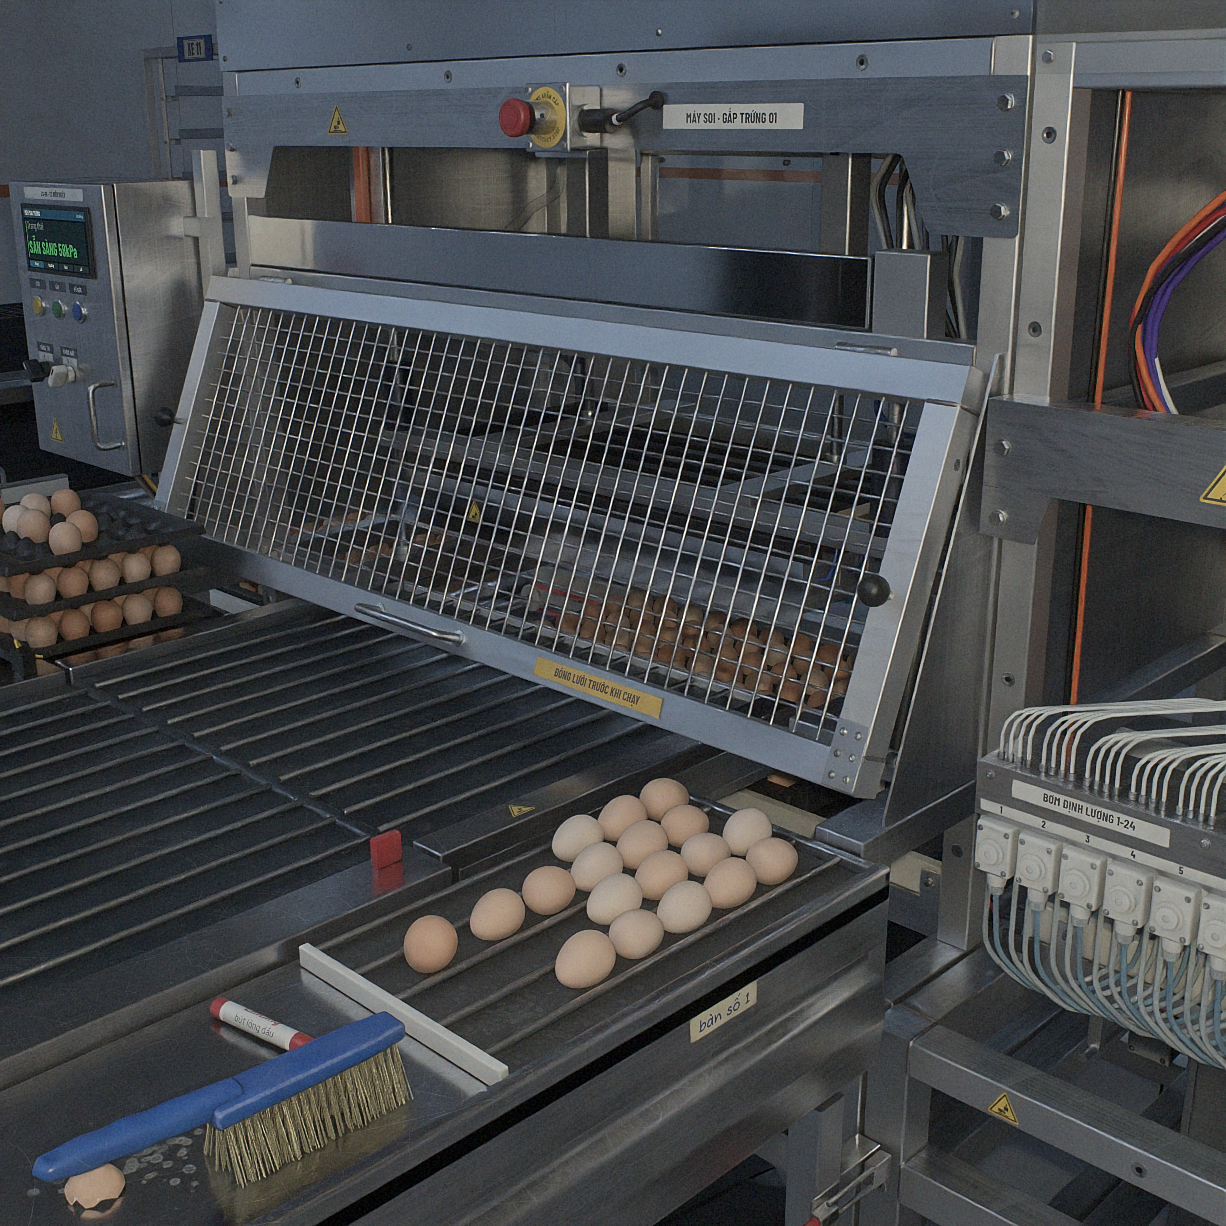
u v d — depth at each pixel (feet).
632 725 6.036
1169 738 7.735
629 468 7.591
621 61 5.753
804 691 5.097
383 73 6.740
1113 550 5.817
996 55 4.681
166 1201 3.395
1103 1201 7.102
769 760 5.082
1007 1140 9.071
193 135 16.233
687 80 5.553
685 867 4.676
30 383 20.682
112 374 7.817
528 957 4.372
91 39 22.421
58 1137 3.610
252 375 7.519
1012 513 4.841
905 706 4.969
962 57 4.763
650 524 6.741
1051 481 4.718
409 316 6.674
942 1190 5.064
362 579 7.883
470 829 5.029
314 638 7.067
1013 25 4.609
